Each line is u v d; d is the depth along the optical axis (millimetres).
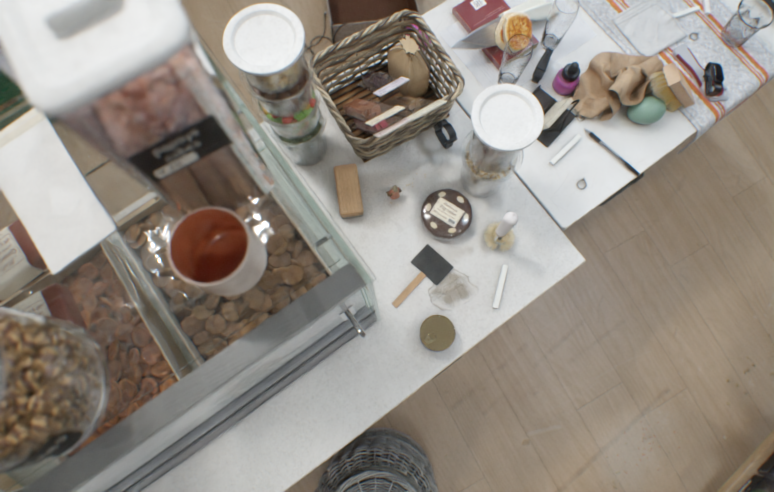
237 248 607
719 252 1980
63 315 693
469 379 1838
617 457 1790
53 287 702
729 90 1204
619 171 1150
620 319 1906
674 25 1233
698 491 1768
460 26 1225
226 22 2152
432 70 1134
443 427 1797
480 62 1204
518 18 1136
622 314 1911
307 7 2181
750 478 1616
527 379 1844
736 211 2023
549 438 1799
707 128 1193
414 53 1044
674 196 2029
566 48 1220
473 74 1196
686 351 1885
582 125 1174
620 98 1113
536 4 1213
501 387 1835
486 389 1831
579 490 1760
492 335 1877
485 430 1799
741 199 2036
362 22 1961
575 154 1156
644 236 1986
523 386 1838
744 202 2033
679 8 1255
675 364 1873
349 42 1060
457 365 1848
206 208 536
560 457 1785
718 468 1788
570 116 1174
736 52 1231
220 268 601
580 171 1147
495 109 870
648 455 1794
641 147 1165
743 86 1207
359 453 1387
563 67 1208
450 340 1015
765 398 1851
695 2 1262
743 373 1871
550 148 1158
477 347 1865
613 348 1880
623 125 1177
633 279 1944
